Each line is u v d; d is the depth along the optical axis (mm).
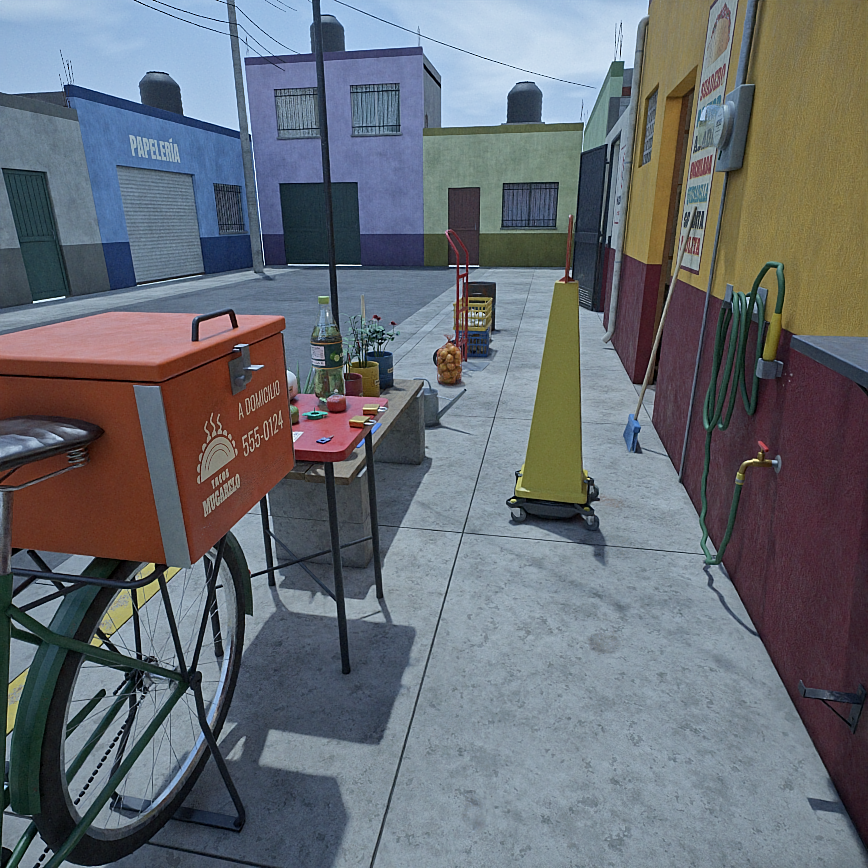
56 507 990
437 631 1939
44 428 871
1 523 851
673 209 4315
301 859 1251
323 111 3087
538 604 2070
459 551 2404
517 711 1622
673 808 1352
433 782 1419
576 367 2428
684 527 2576
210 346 986
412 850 1267
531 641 1889
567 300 2374
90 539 1000
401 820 1330
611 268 6877
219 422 1036
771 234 2011
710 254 2747
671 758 1477
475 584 2186
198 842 1287
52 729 950
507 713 1615
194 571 2282
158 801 1273
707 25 3053
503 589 2156
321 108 3082
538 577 2226
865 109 1449
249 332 1113
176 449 919
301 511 2255
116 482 948
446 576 2237
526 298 9974
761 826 1311
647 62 5033
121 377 874
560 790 1397
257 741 1535
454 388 4716
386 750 1506
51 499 986
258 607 2066
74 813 1016
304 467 2156
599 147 8000
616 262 5798
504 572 2259
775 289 1948
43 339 1025
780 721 1583
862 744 1304
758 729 1559
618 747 1509
